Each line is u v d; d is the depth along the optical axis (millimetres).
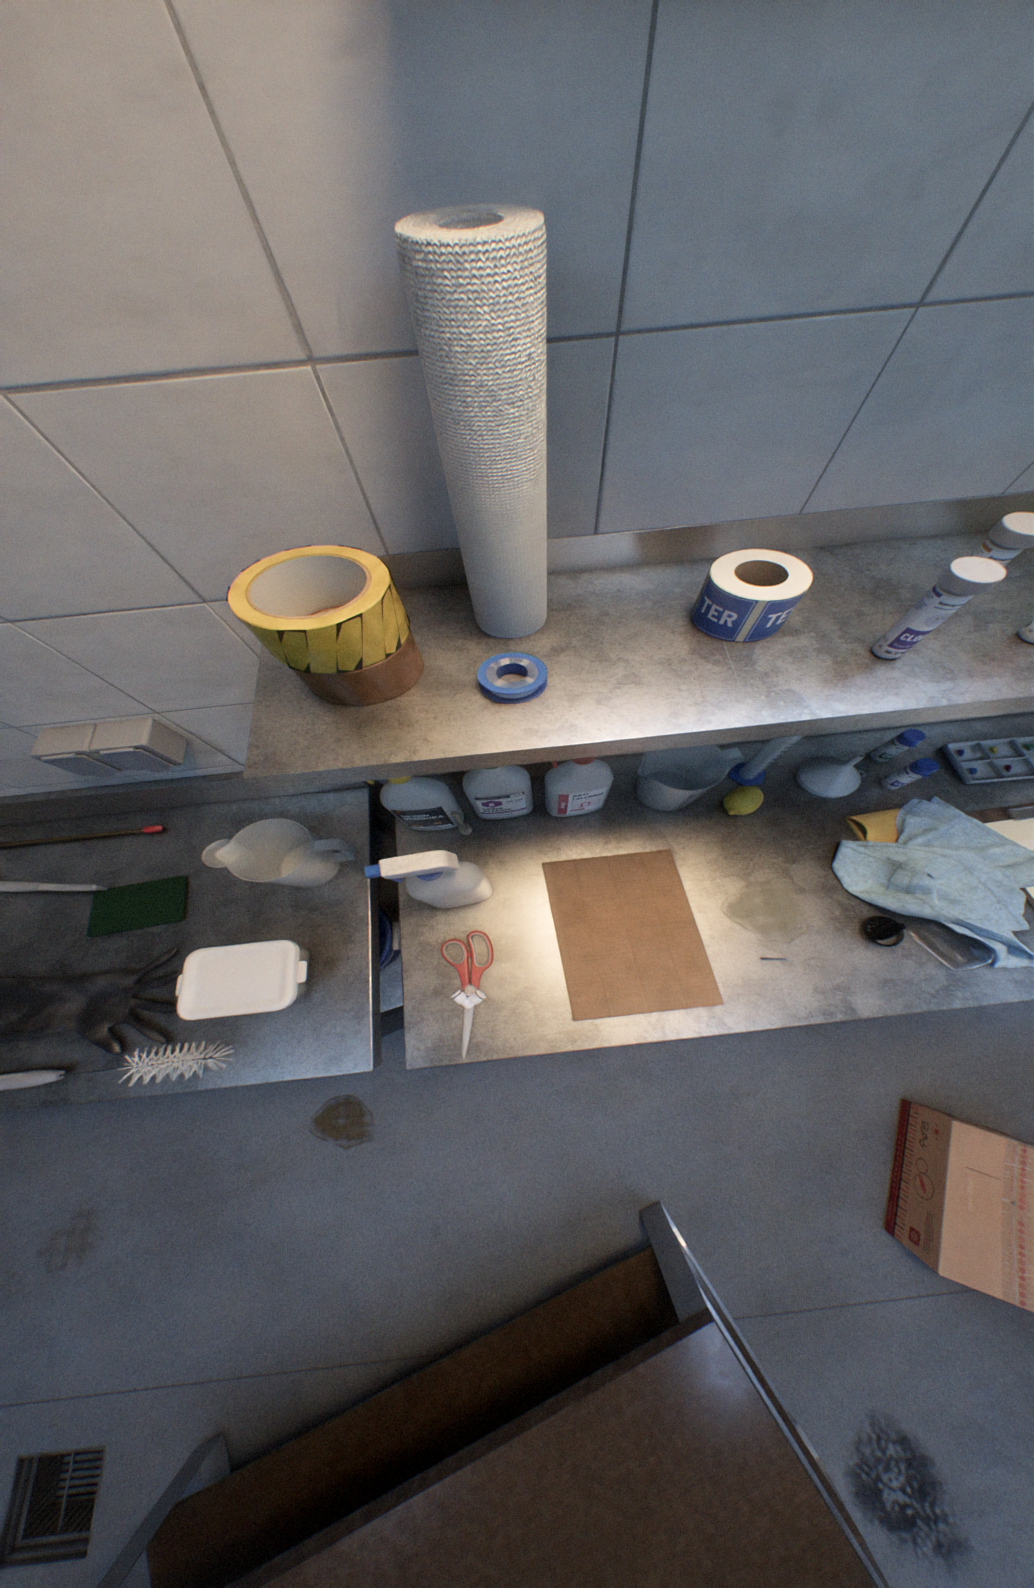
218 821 860
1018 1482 988
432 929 731
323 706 382
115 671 522
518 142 211
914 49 199
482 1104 1346
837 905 723
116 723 612
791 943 700
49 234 222
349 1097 1367
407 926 735
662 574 442
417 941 723
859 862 742
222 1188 1278
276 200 220
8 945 765
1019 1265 1018
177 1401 1092
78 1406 1095
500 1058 643
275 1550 889
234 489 345
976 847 742
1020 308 290
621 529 413
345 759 356
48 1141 1345
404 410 308
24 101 189
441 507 376
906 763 838
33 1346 1146
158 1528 886
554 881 757
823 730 379
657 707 367
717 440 348
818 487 394
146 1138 1339
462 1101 1351
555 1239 1201
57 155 202
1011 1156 1105
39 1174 1309
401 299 257
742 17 188
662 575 441
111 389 281
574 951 704
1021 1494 980
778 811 803
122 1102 1384
